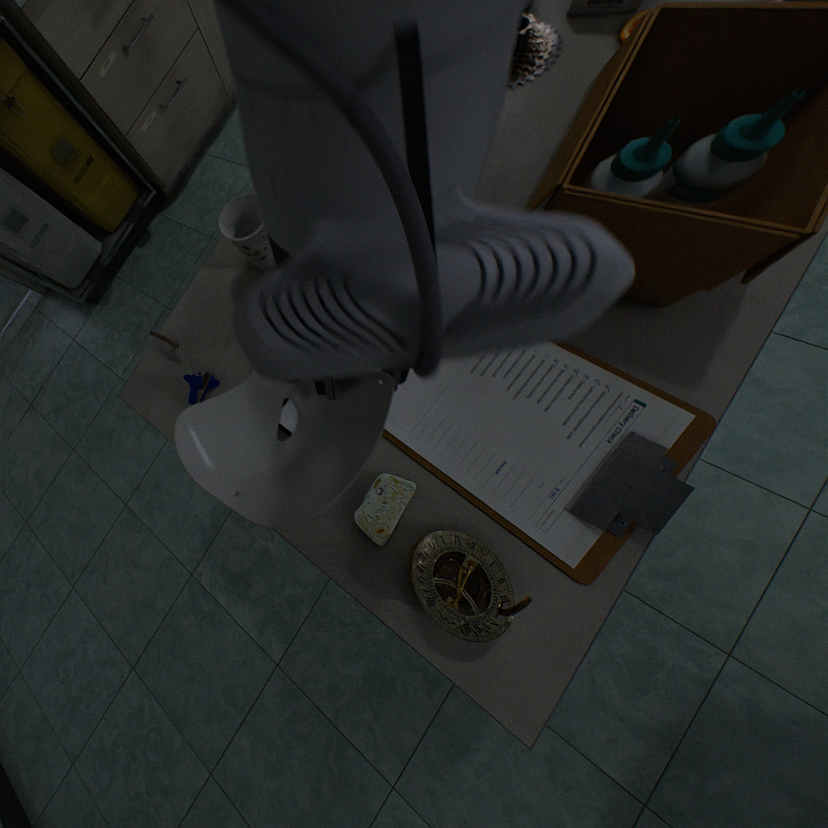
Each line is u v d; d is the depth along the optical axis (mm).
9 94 1134
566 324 77
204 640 1191
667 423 369
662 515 338
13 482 1663
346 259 90
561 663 353
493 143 514
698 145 324
